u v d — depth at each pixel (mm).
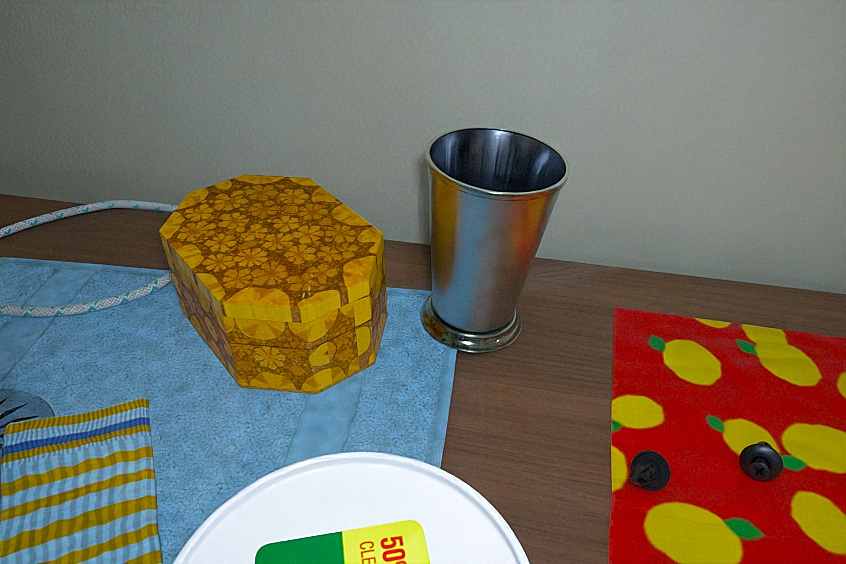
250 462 356
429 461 355
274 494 137
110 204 560
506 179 421
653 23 421
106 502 330
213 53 498
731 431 373
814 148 445
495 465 357
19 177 611
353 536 129
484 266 382
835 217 469
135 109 541
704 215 489
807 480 347
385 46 467
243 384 394
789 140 445
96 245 522
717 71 429
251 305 356
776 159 454
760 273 507
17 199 578
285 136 526
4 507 328
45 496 333
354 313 378
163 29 495
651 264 523
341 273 376
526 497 342
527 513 335
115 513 326
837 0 392
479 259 379
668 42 426
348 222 417
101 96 541
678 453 361
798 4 398
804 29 405
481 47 453
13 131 582
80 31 511
